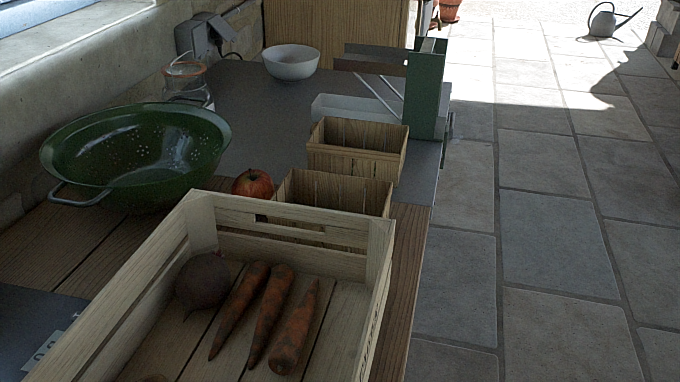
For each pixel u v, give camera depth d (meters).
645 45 4.658
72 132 0.884
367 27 1.718
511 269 2.112
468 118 3.298
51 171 0.769
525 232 2.320
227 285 0.681
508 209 2.467
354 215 0.676
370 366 0.609
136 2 1.162
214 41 1.368
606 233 2.331
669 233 2.338
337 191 0.873
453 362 1.721
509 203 2.509
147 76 1.170
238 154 1.047
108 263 0.770
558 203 2.519
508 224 2.368
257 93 1.307
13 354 0.606
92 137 0.919
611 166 2.831
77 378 0.604
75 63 0.941
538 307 1.940
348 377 0.602
